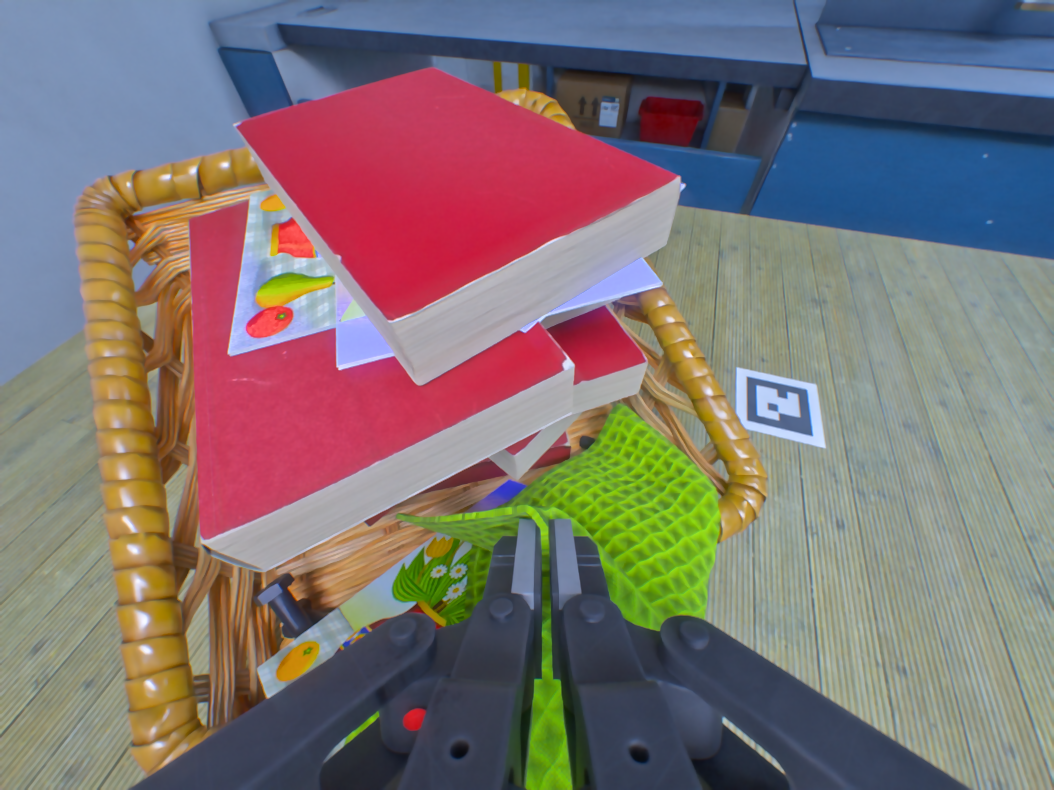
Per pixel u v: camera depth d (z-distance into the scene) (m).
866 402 0.320
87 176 0.685
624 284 0.140
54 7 0.603
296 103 0.863
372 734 0.076
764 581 0.240
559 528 0.115
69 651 0.222
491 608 0.080
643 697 0.056
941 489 0.274
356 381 0.124
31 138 0.616
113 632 0.227
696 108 2.373
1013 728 0.197
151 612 0.160
